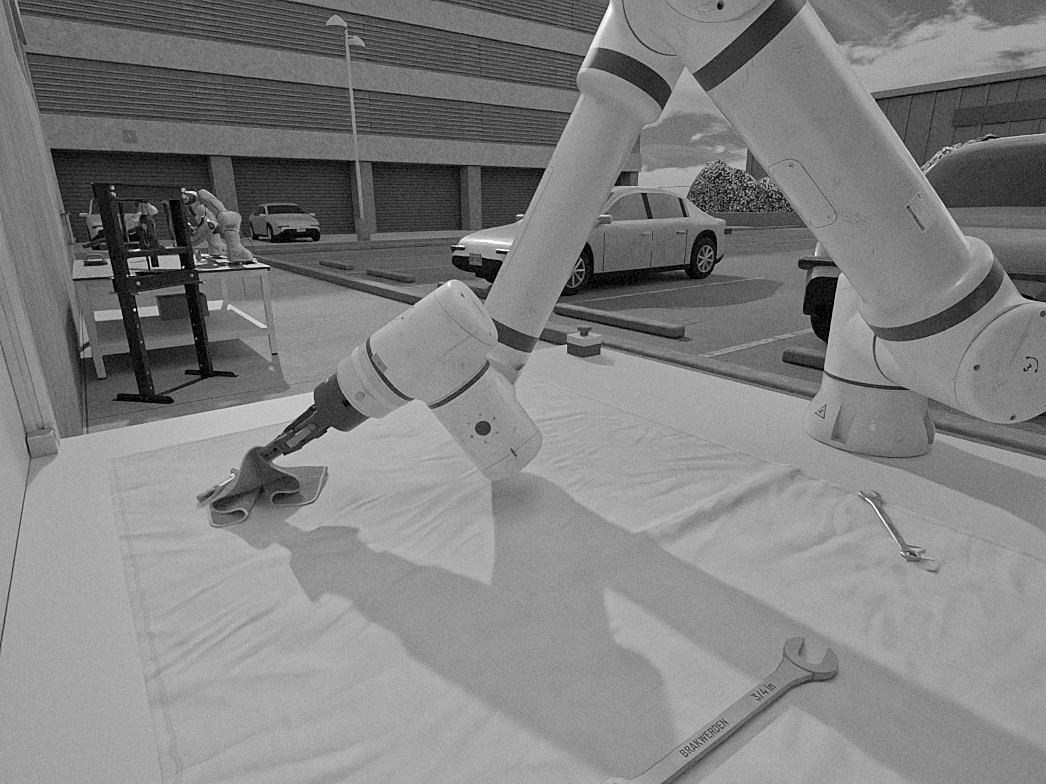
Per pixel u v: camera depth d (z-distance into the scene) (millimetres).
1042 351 710
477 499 809
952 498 800
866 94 645
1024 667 506
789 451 959
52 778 417
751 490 811
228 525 746
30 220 2869
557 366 1489
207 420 1129
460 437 745
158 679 503
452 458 943
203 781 413
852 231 695
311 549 694
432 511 778
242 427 1091
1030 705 468
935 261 691
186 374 4208
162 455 967
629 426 1073
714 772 415
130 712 471
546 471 893
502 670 509
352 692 487
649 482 854
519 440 746
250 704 477
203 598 608
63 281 4757
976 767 417
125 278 3400
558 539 710
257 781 412
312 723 458
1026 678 495
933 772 414
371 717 463
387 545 701
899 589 611
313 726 456
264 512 780
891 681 493
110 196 3264
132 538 721
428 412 1159
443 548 693
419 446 993
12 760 431
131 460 949
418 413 1154
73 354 3852
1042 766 417
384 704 475
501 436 736
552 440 1012
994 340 701
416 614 581
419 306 706
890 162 654
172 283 3722
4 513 688
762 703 463
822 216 703
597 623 565
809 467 899
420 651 532
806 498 803
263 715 466
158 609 592
